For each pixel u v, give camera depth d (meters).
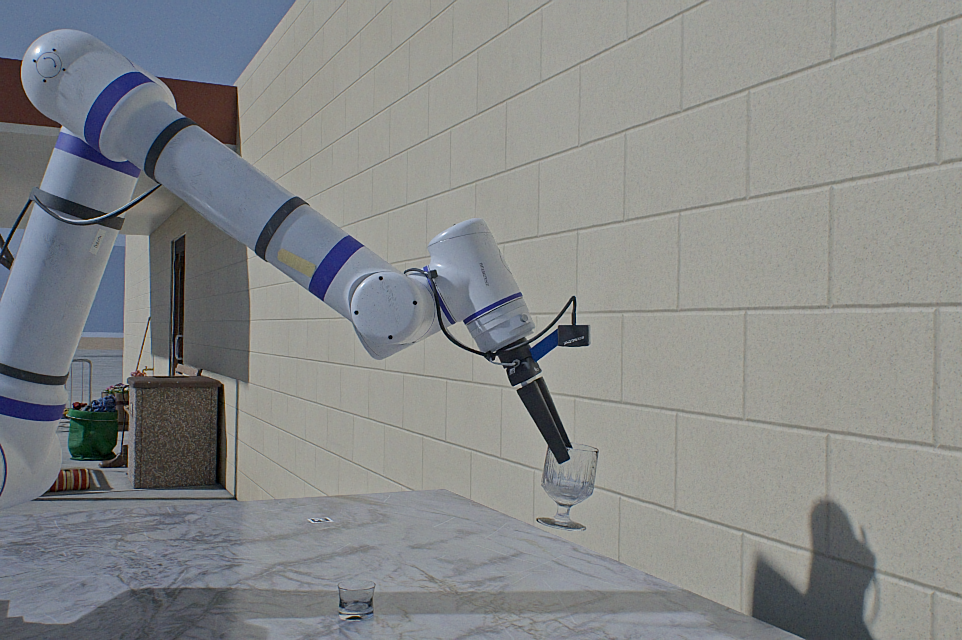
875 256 1.436
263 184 1.281
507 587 1.649
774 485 1.627
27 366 1.426
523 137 2.533
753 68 1.698
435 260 1.413
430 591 1.616
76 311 1.457
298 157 4.907
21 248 1.432
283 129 5.250
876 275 1.434
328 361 4.290
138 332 14.089
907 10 1.391
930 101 1.351
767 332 1.650
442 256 1.400
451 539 2.021
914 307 1.369
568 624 1.445
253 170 1.293
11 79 6.040
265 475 5.504
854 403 1.468
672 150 1.917
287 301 5.073
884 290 1.419
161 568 1.739
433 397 3.095
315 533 2.059
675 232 1.902
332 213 4.278
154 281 11.958
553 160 2.377
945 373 1.319
